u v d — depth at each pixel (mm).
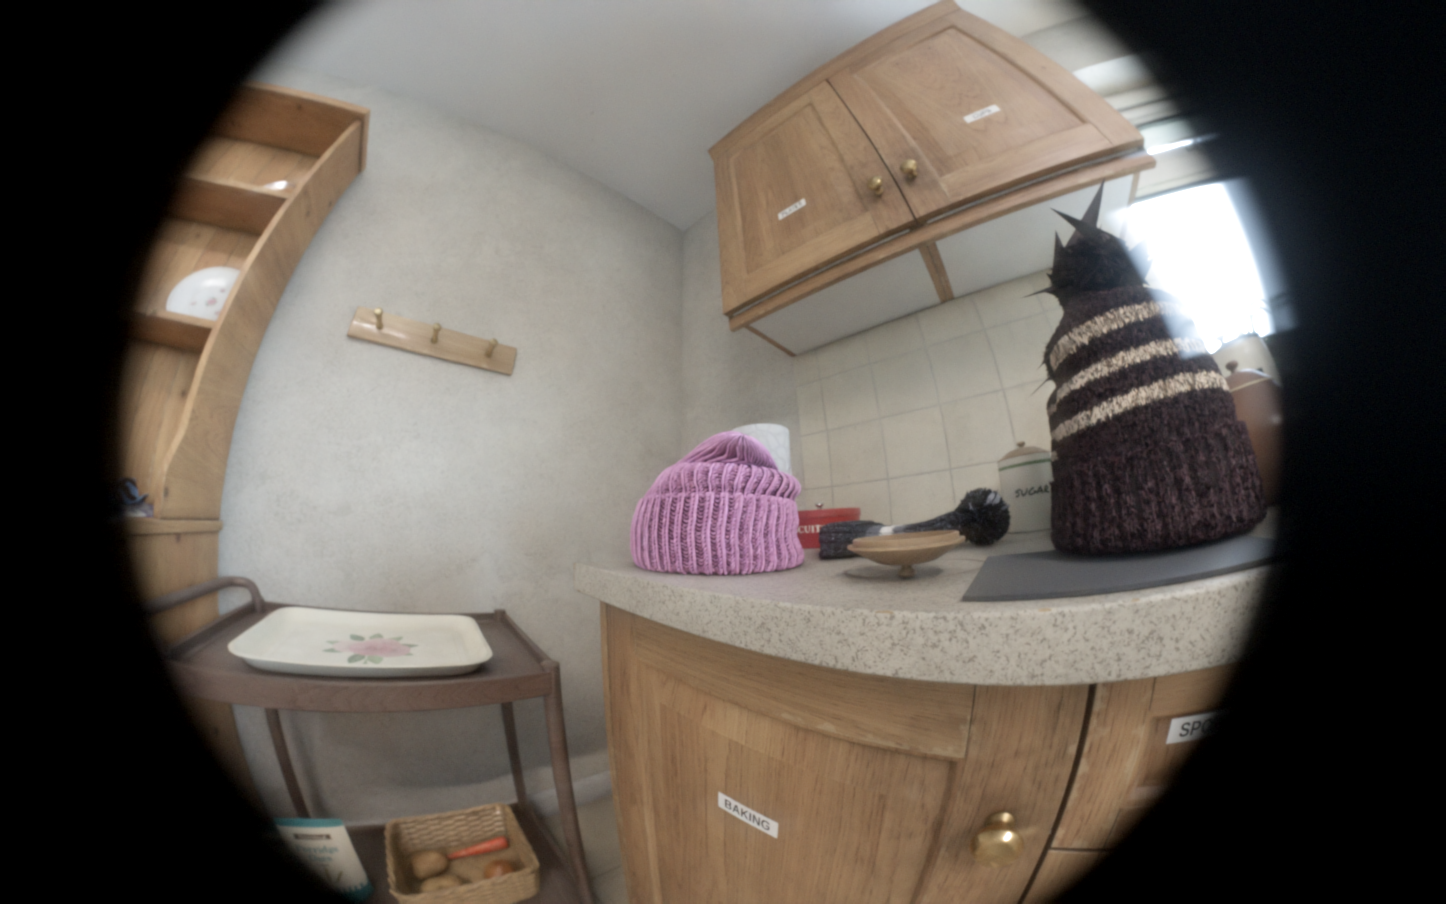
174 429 214
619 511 1075
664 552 361
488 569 758
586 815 639
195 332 213
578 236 1145
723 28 635
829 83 645
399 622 487
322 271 520
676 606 275
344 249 562
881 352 790
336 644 325
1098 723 73
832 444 858
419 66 545
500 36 552
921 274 594
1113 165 200
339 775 309
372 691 241
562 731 393
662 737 312
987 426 582
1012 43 252
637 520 412
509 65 668
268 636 236
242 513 345
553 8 506
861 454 794
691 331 1397
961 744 127
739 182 840
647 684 356
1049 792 74
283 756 207
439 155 757
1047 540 274
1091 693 87
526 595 811
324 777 279
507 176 948
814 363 935
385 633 437
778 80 818
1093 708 79
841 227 570
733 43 689
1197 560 58
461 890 196
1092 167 229
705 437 1227
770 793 205
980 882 67
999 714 118
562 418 998
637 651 368
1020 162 310
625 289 1266
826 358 908
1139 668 56
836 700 195
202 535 230
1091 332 149
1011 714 113
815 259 608
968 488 595
